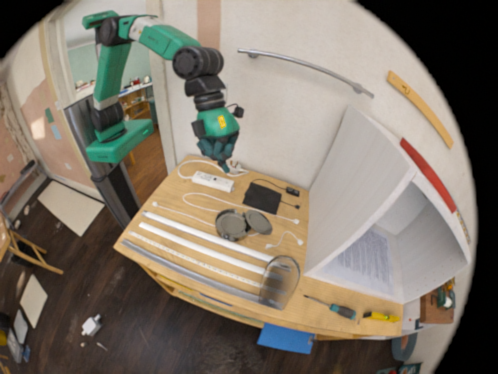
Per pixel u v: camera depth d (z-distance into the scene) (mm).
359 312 333
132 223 519
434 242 192
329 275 398
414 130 167
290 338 822
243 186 614
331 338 661
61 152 1213
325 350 831
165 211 546
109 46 187
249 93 429
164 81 460
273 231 505
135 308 1064
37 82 437
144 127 633
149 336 955
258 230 469
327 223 368
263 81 375
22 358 467
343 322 327
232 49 310
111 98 408
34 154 1623
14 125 917
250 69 354
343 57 177
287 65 296
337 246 285
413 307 240
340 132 350
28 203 1723
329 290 389
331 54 192
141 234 496
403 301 290
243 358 878
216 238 478
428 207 243
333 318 340
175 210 548
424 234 261
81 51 1179
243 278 423
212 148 324
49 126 906
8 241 534
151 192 1706
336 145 380
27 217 1544
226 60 350
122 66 288
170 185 615
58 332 825
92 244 1348
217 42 298
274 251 467
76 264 1221
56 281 1097
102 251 1313
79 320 939
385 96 180
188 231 491
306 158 532
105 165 715
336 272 401
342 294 377
